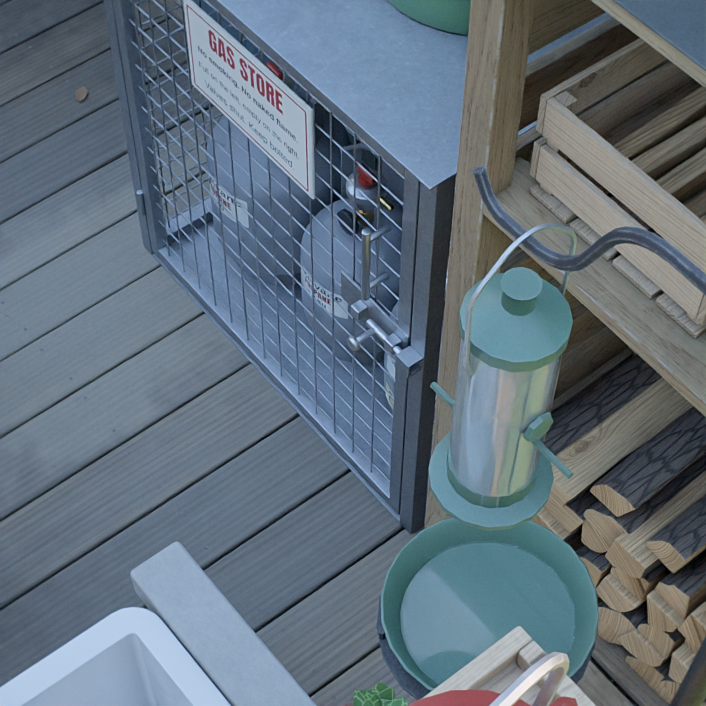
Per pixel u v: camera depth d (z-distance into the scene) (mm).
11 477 2522
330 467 2542
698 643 1962
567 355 2174
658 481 1986
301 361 2663
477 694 621
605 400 2136
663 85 1629
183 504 2496
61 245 2819
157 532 2465
